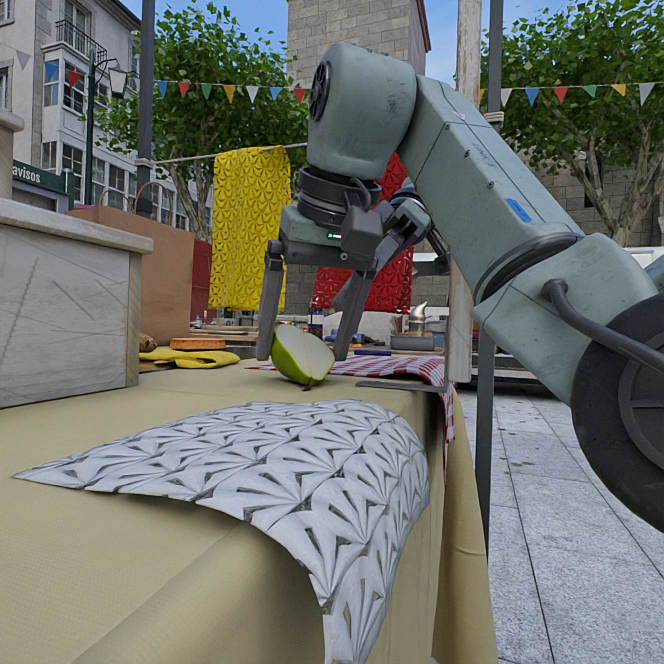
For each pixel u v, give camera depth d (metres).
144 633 0.080
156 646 0.078
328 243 0.350
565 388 0.172
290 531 0.114
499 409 4.667
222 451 0.173
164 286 0.874
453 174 0.265
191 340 0.727
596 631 1.262
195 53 8.055
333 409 0.253
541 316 0.189
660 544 1.795
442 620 0.783
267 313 0.379
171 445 0.192
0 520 0.121
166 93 10.435
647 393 0.140
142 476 0.148
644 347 0.134
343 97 0.283
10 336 0.264
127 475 0.154
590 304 0.176
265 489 0.132
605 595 1.435
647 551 1.734
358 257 0.366
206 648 0.087
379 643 0.217
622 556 1.690
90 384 0.320
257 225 0.997
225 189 1.005
